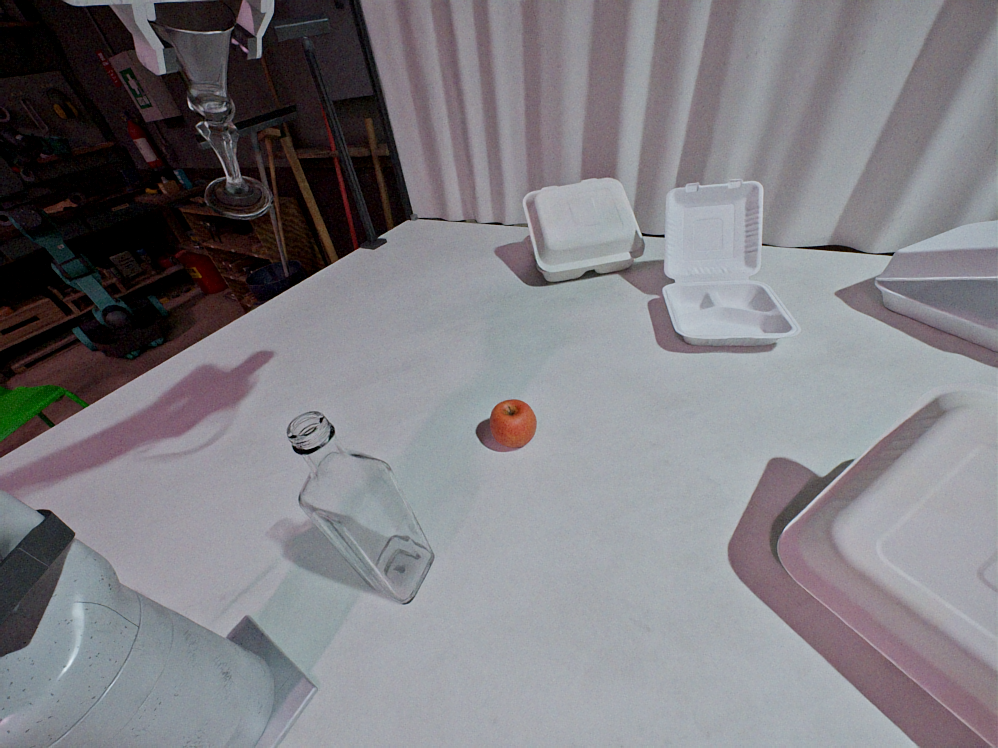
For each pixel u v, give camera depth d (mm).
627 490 451
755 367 567
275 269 2272
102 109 3093
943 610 254
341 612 396
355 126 1769
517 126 985
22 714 187
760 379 548
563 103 887
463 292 878
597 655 337
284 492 524
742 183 676
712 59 714
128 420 702
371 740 317
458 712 322
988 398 301
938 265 541
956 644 246
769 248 821
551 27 812
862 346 567
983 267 500
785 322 585
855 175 710
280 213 2108
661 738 292
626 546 403
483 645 356
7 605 176
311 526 478
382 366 710
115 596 228
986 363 509
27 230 2386
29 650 199
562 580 388
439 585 402
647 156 873
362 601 401
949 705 254
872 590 281
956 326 542
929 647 262
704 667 320
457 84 990
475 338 733
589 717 307
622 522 423
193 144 2647
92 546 504
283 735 324
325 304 938
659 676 320
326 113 967
